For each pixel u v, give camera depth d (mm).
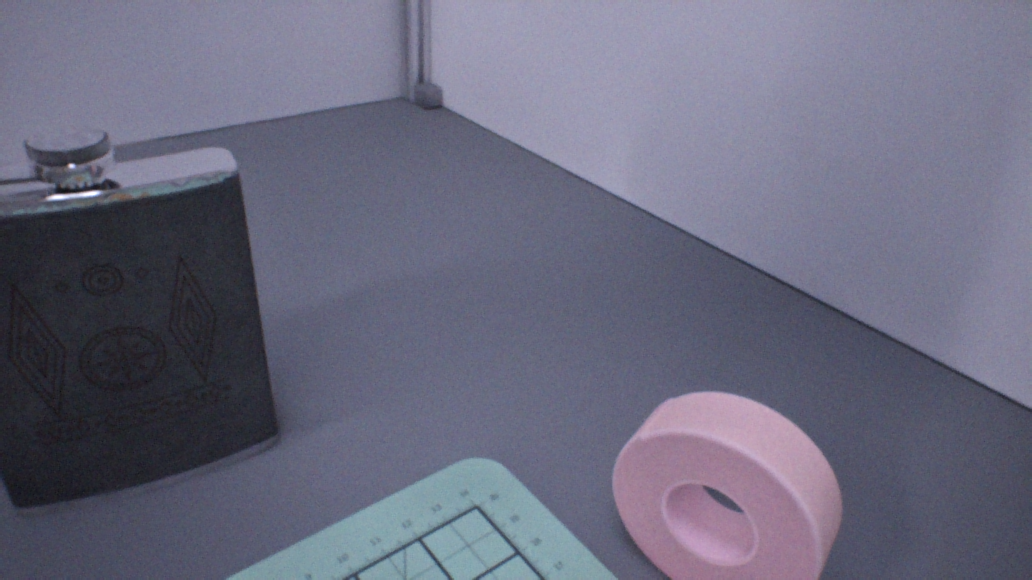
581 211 510
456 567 259
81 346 244
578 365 363
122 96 550
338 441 311
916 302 381
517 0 558
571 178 557
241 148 572
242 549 264
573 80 535
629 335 387
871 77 367
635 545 274
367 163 561
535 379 352
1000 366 358
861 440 328
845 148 388
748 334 394
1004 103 325
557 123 562
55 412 252
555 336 383
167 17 546
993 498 303
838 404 349
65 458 262
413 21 647
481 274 432
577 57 525
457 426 322
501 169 564
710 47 435
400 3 651
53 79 519
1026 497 305
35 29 500
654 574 263
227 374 277
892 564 273
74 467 265
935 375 372
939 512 295
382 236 464
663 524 252
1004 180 334
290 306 394
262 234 459
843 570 269
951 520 292
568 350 373
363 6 634
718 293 427
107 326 244
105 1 518
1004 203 336
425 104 669
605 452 314
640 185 512
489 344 374
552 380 352
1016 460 323
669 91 468
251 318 273
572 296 416
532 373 356
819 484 226
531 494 288
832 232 407
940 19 336
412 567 258
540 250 460
